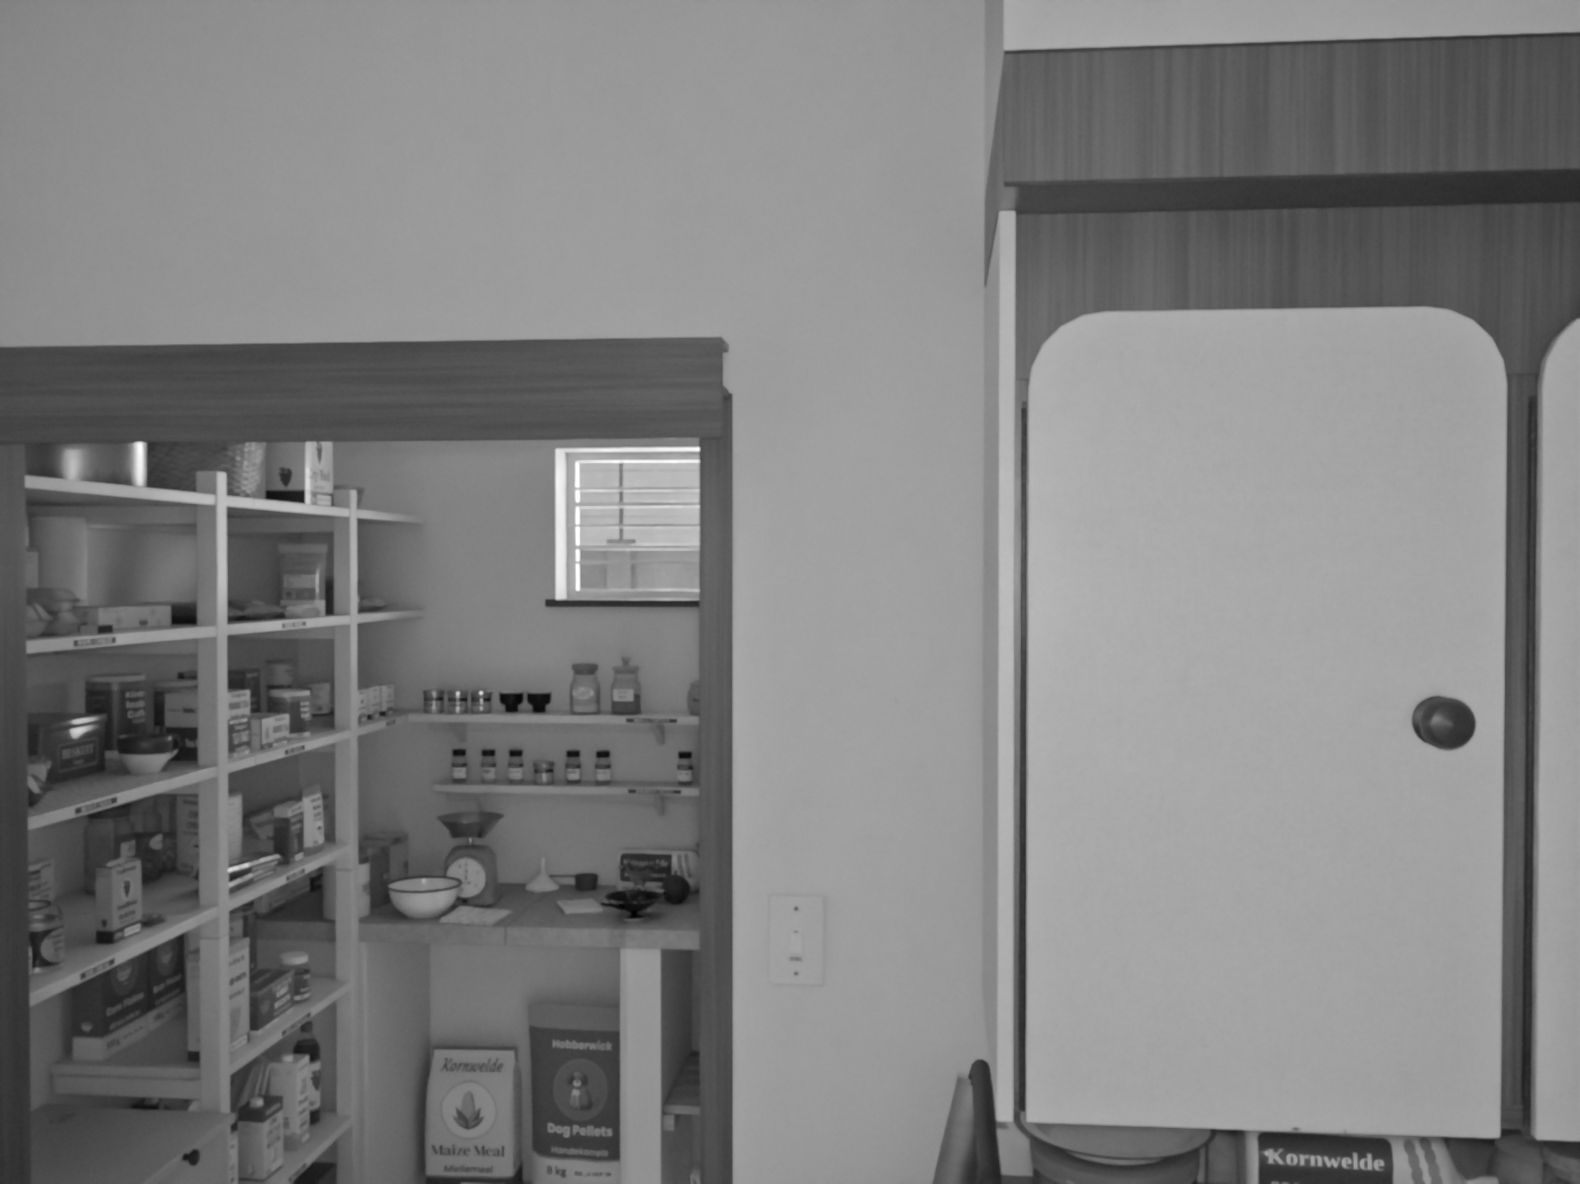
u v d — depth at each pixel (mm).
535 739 4528
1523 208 1464
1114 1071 1498
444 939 3998
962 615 1980
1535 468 1463
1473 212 1468
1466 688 1460
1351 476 1466
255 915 3953
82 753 3063
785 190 1992
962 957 1988
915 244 1977
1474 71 1359
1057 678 1496
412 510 4550
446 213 2035
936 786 1987
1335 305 1482
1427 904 1467
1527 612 1472
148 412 2011
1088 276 1504
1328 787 1474
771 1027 2014
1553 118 1353
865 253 1983
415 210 2039
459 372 1970
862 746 1996
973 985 1988
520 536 4521
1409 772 1466
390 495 4556
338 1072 3986
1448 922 1465
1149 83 1386
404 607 4558
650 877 4372
